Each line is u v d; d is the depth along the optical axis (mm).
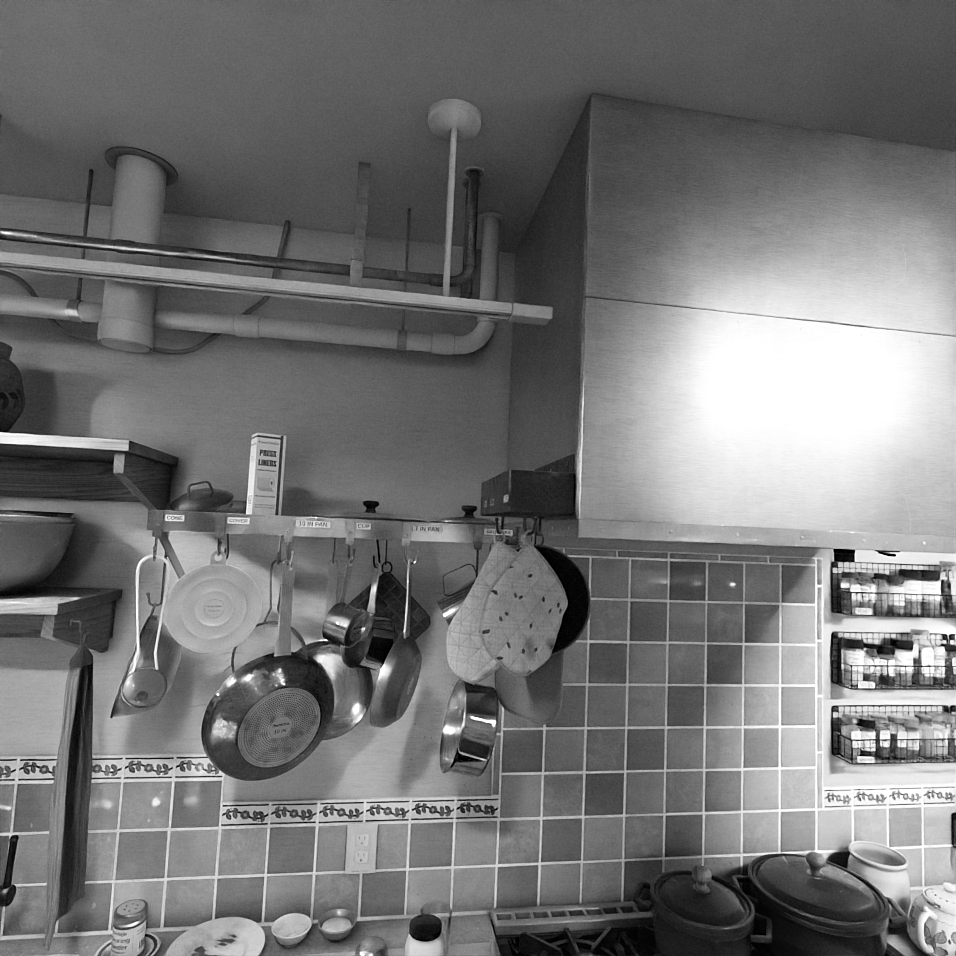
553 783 1552
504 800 1529
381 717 1149
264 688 1131
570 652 1583
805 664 1686
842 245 1097
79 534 1429
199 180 1362
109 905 1374
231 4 896
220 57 999
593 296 1014
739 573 1674
